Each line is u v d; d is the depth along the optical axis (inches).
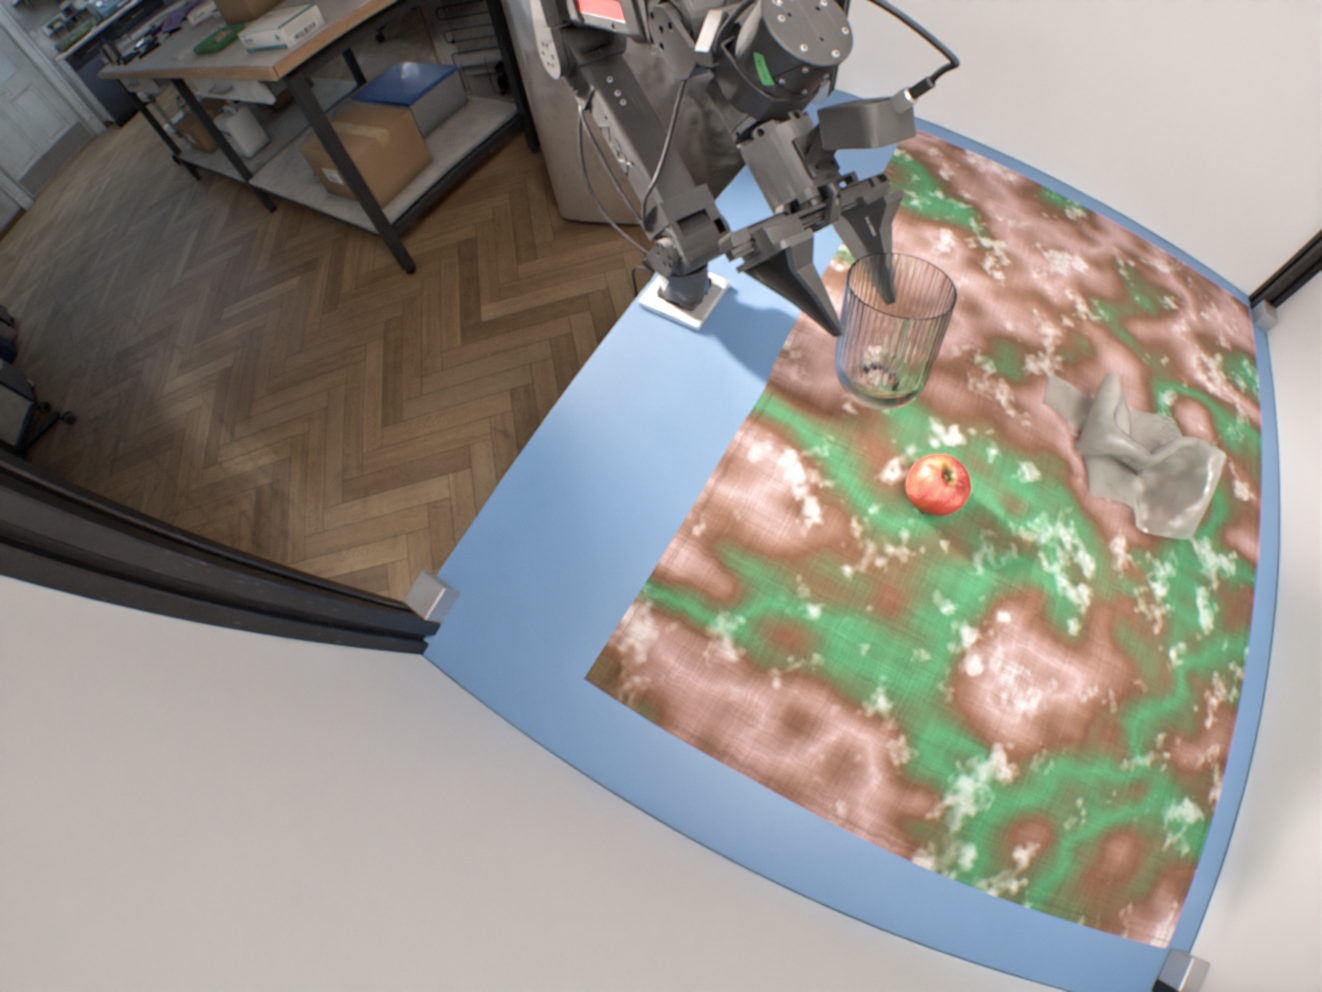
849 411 23.07
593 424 23.42
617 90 18.71
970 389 23.26
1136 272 26.38
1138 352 23.89
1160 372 23.32
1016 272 26.28
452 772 11.53
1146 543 19.63
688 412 23.44
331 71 100.02
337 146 45.65
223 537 51.04
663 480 22.20
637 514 21.65
